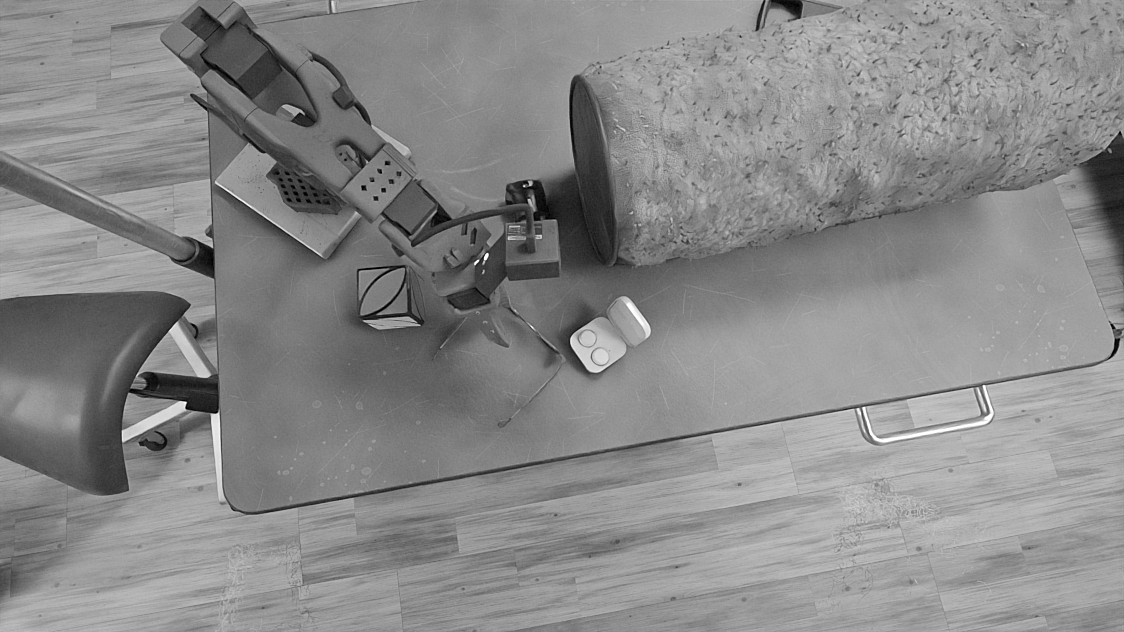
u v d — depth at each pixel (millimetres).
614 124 370
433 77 586
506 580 1184
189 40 293
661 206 382
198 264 538
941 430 518
